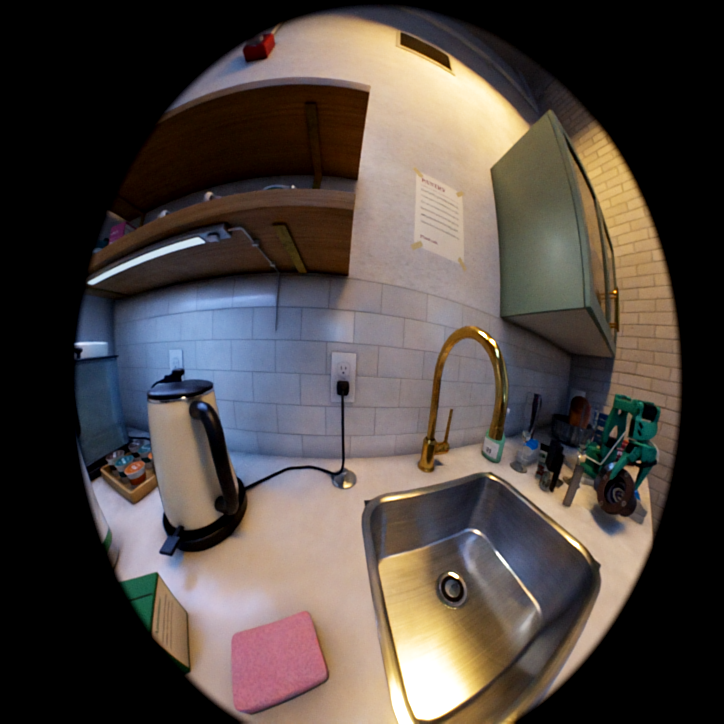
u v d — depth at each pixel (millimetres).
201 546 134
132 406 254
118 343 204
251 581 136
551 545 194
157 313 263
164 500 115
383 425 489
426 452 438
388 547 356
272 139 209
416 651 159
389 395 480
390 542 355
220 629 69
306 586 157
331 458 467
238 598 109
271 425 414
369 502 327
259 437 409
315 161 296
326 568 188
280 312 381
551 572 171
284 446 430
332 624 121
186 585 83
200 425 169
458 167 429
